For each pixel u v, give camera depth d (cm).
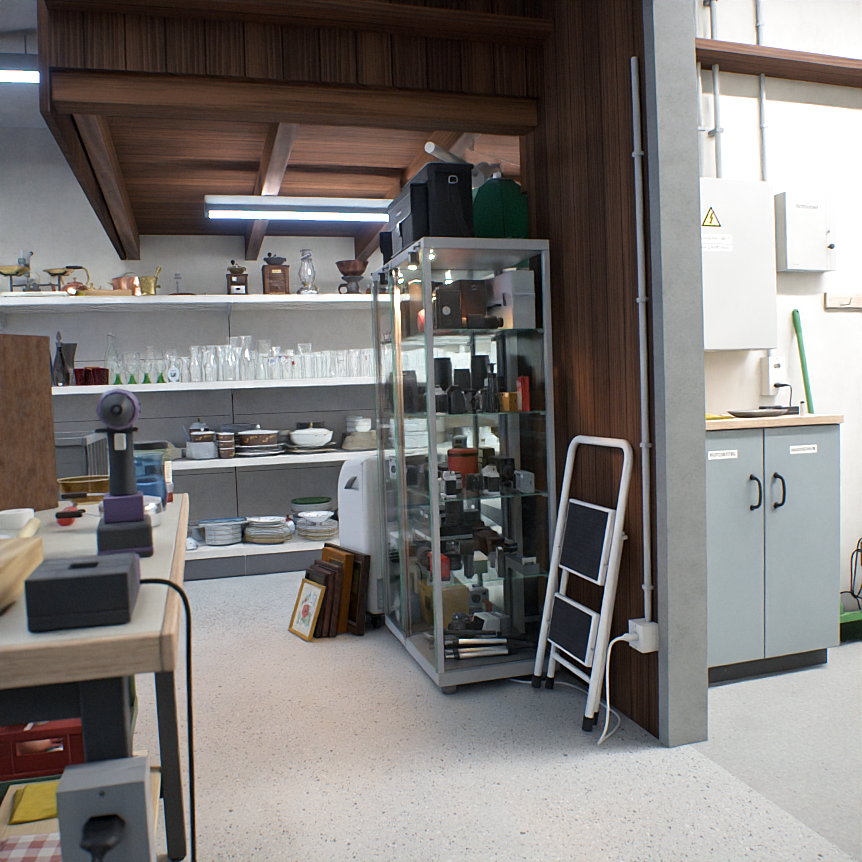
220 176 398.7
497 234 301.4
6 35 355.4
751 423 258.5
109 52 240.4
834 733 222.7
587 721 229.1
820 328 320.4
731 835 174.4
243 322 514.6
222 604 391.6
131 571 77.3
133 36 242.0
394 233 290.4
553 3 265.7
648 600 224.2
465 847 174.8
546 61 273.5
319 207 389.1
